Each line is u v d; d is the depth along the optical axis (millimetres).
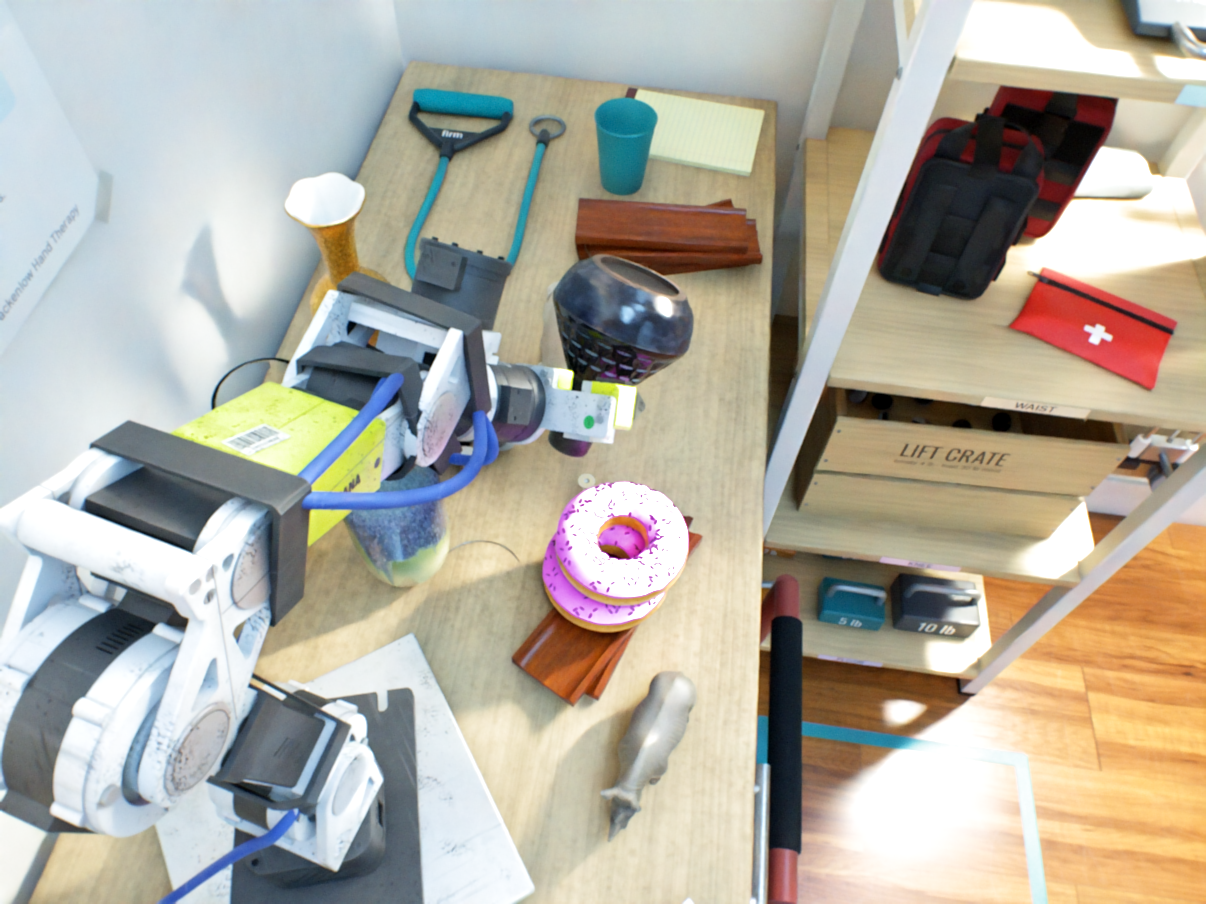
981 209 904
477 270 514
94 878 617
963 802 1492
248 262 840
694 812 655
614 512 697
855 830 1461
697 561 773
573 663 700
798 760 874
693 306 946
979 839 1459
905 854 1442
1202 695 1613
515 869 615
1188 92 636
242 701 383
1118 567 1177
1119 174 1103
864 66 1126
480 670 711
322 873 576
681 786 665
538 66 1187
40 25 534
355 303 487
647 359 625
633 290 610
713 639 733
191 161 719
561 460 829
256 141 824
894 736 1550
